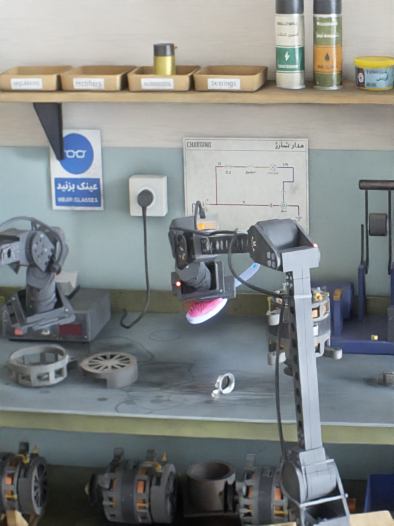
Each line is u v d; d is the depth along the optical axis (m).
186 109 3.003
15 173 3.068
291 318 2.243
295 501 2.225
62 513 2.956
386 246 3.037
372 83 2.808
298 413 2.261
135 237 3.080
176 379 2.689
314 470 2.244
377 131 2.980
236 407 2.548
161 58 2.844
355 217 3.027
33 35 2.992
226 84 2.796
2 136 3.052
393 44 2.933
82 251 3.099
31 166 3.061
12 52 3.004
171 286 3.100
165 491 2.772
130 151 3.034
